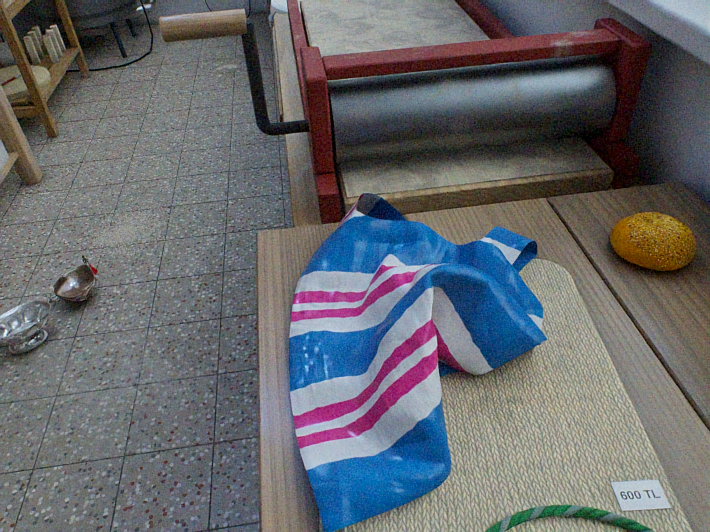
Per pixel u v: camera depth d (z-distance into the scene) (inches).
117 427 52.93
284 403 17.94
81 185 85.80
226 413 53.54
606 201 25.30
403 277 19.60
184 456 50.31
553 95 26.90
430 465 15.27
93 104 107.77
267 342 19.92
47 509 47.20
